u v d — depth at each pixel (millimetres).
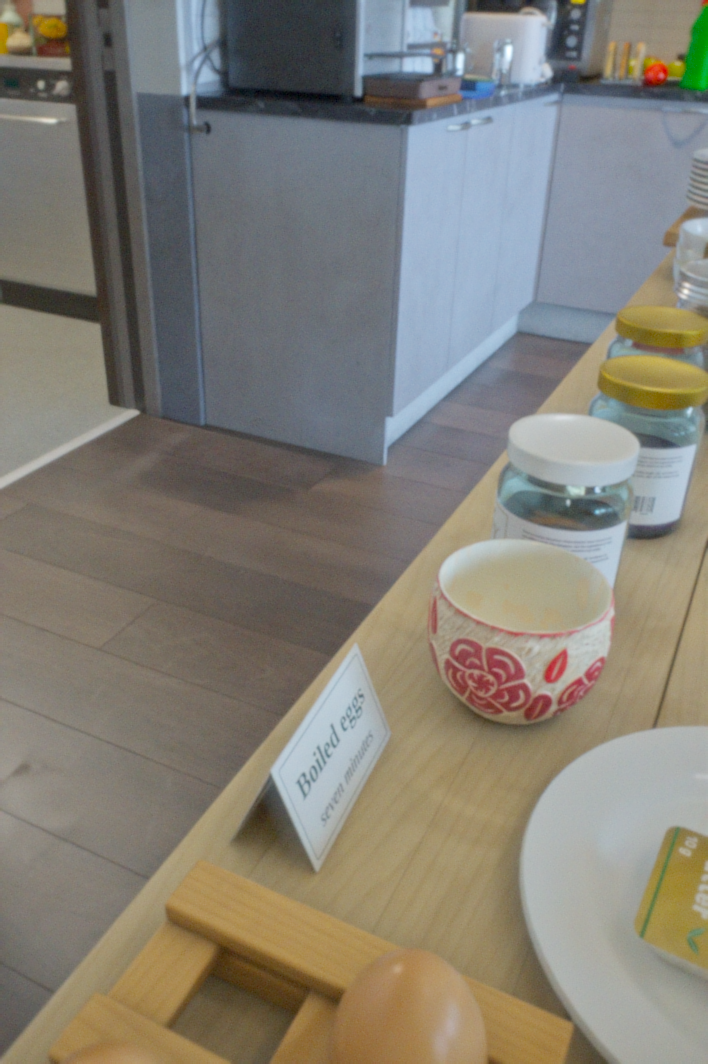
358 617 1845
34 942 1188
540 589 461
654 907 318
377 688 448
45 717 1561
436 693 446
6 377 2955
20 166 3261
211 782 1442
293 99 2177
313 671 1690
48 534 2095
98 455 2468
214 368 2571
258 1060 288
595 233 3202
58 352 3179
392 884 348
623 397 546
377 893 344
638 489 564
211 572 1976
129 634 1773
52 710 1577
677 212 3057
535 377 3100
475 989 279
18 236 3409
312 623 1823
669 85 3071
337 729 378
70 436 2569
